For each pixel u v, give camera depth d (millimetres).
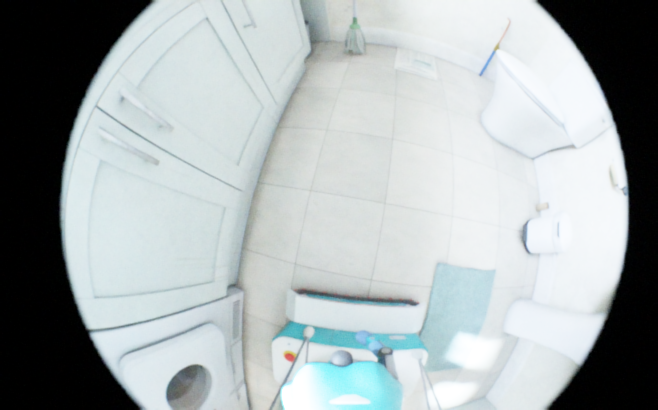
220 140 398
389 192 686
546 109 271
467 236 632
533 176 651
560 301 291
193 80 222
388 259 640
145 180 188
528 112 371
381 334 461
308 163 730
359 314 485
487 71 751
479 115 740
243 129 485
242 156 512
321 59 877
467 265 609
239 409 378
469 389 444
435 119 741
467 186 670
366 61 850
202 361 269
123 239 135
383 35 808
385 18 660
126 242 143
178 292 282
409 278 621
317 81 829
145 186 190
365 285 627
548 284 428
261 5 242
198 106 276
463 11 368
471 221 642
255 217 701
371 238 659
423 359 346
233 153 472
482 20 353
